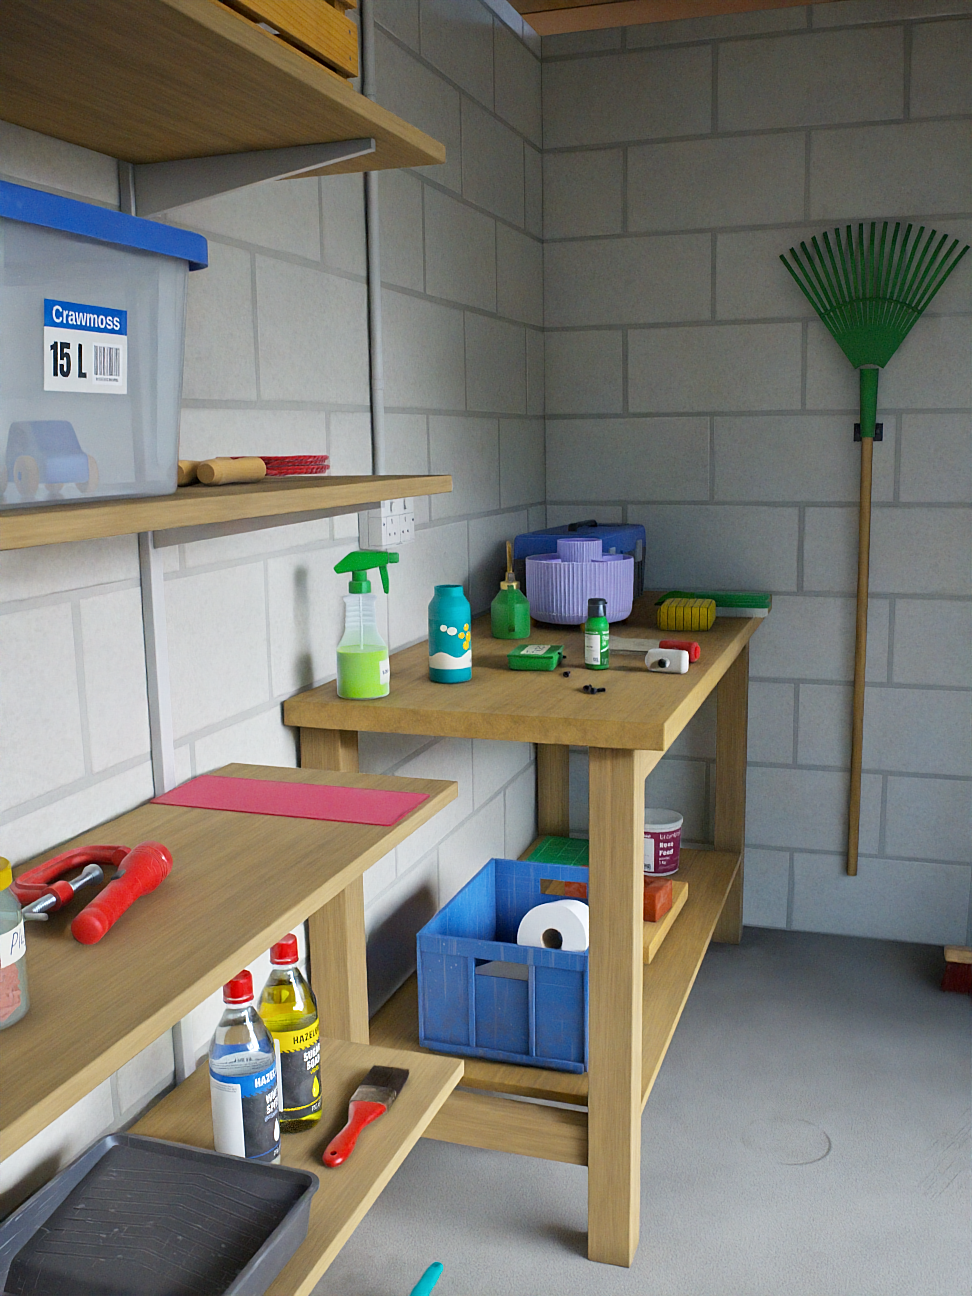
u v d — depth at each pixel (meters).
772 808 3.144
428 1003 2.061
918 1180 2.085
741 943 3.108
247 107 1.194
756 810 3.159
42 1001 0.968
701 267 2.981
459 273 2.539
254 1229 1.228
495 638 2.420
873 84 2.783
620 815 1.759
